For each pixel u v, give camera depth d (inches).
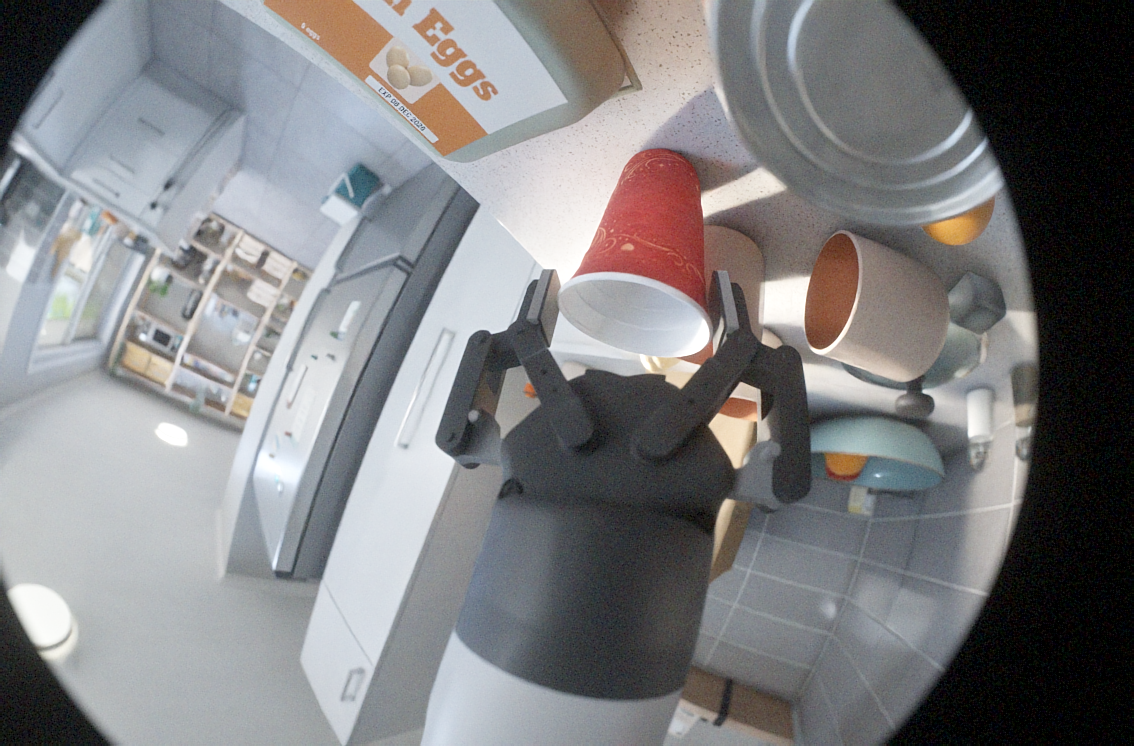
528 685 2.04
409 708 25.49
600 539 2.63
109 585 23.63
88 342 71.34
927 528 8.24
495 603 2.73
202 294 122.80
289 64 34.89
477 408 5.36
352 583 29.38
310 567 33.99
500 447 4.76
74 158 22.01
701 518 3.24
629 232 5.34
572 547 2.68
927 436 7.58
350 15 2.76
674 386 4.28
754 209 6.23
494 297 32.55
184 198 46.14
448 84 3.88
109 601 21.16
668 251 4.96
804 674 15.01
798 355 3.67
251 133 54.94
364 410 38.27
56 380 48.57
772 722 11.94
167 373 108.24
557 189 8.87
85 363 69.07
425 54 3.39
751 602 23.05
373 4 2.58
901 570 9.48
